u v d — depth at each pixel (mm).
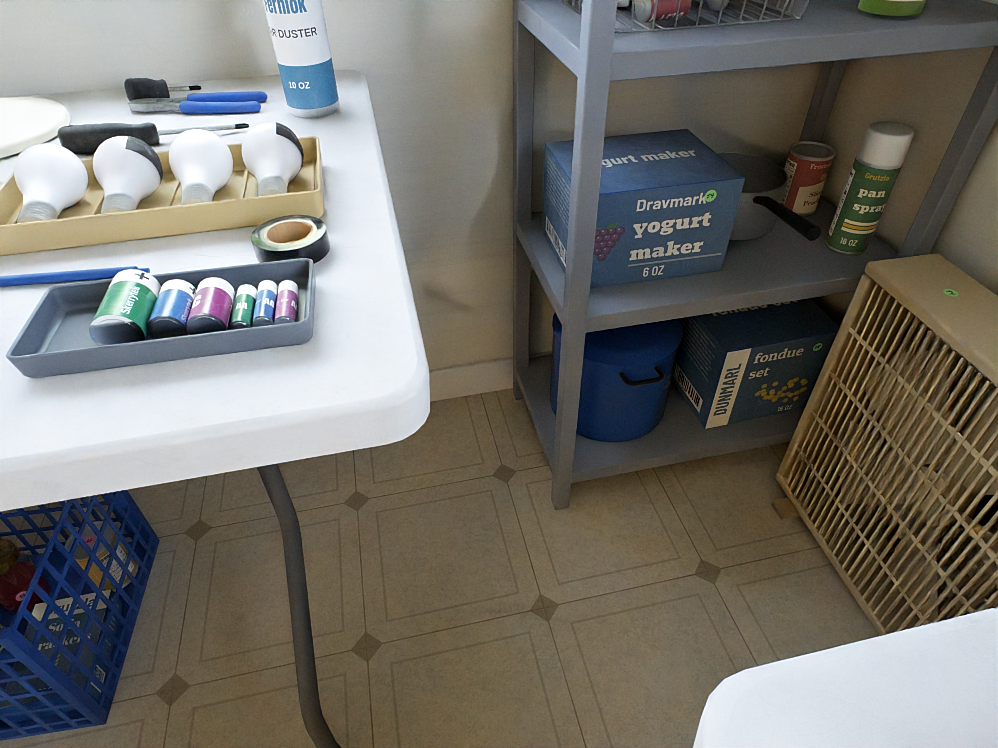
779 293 992
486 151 1122
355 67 988
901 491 930
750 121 1197
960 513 869
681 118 1162
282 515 832
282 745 931
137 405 412
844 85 1147
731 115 1180
